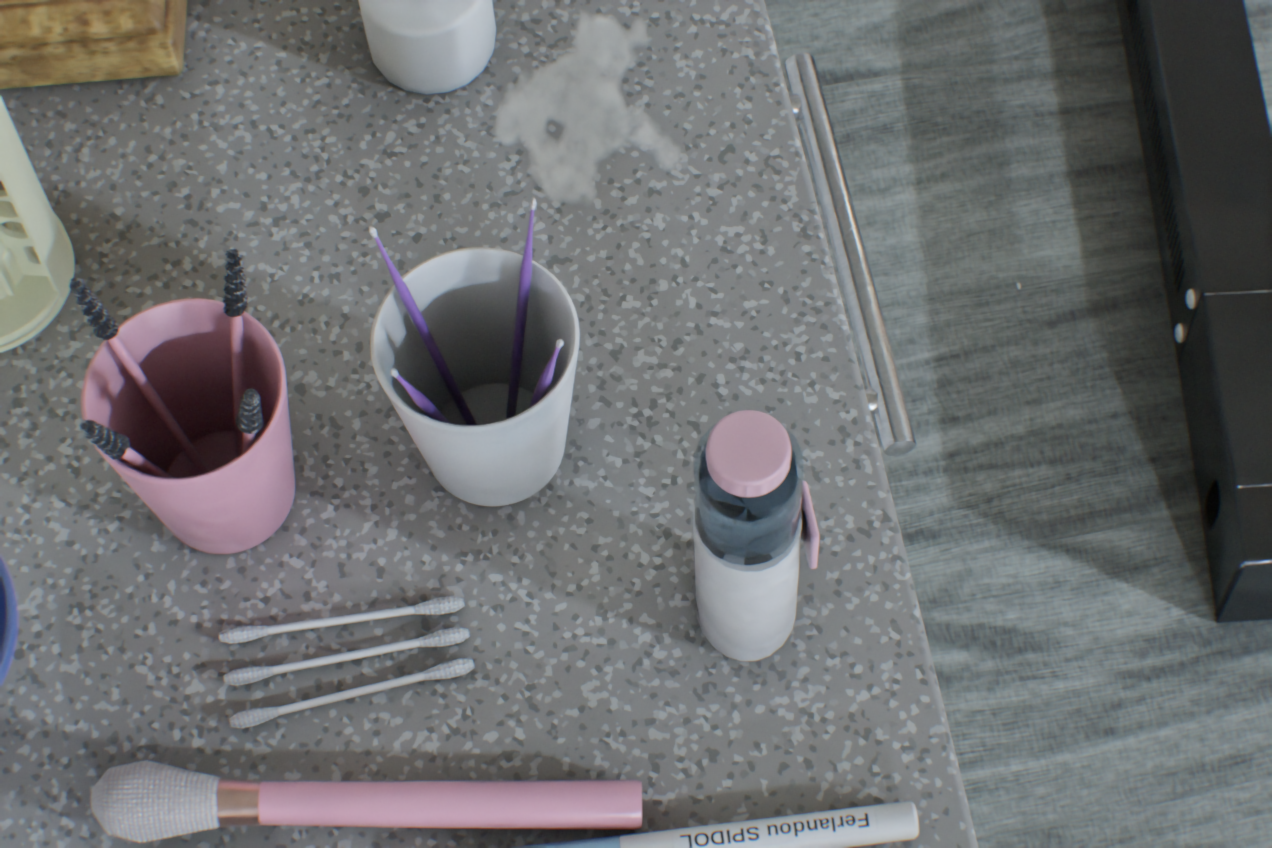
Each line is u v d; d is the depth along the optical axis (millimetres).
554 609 724
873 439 746
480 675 715
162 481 670
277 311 775
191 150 805
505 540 735
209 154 804
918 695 707
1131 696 1521
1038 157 1709
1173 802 1487
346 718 710
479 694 712
